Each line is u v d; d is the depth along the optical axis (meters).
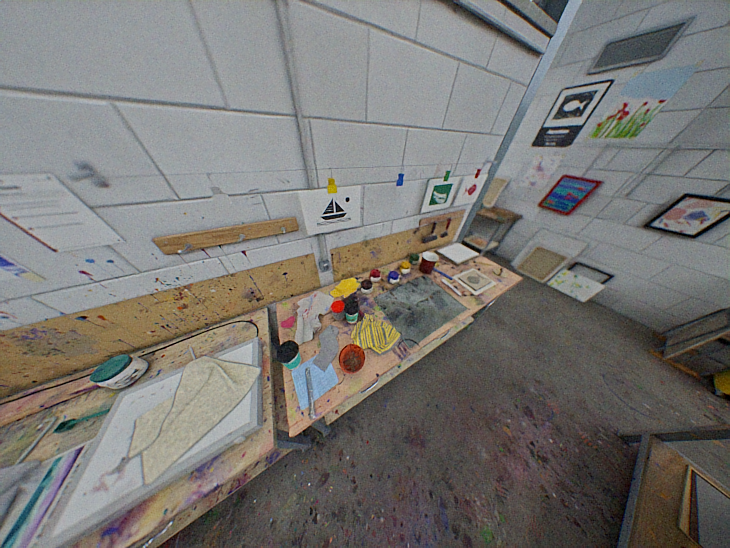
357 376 0.687
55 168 0.400
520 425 1.164
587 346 1.646
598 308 2.047
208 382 0.605
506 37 0.755
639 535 0.738
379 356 0.753
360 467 0.994
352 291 1.075
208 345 0.773
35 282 0.486
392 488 0.937
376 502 0.899
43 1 0.301
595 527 0.857
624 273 1.873
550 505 0.906
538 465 1.019
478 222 3.133
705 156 1.376
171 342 0.779
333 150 0.673
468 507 0.894
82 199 0.444
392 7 0.523
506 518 0.870
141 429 0.502
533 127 2.182
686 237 1.527
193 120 0.459
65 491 0.447
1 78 0.320
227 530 0.823
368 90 0.615
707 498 0.812
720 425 0.829
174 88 0.417
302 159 0.638
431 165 0.971
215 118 0.476
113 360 0.629
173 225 0.565
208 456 0.477
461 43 0.678
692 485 0.844
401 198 1.004
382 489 0.933
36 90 0.342
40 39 0.317
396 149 0.805
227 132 0.503
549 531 0.844
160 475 0.437
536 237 2.428
